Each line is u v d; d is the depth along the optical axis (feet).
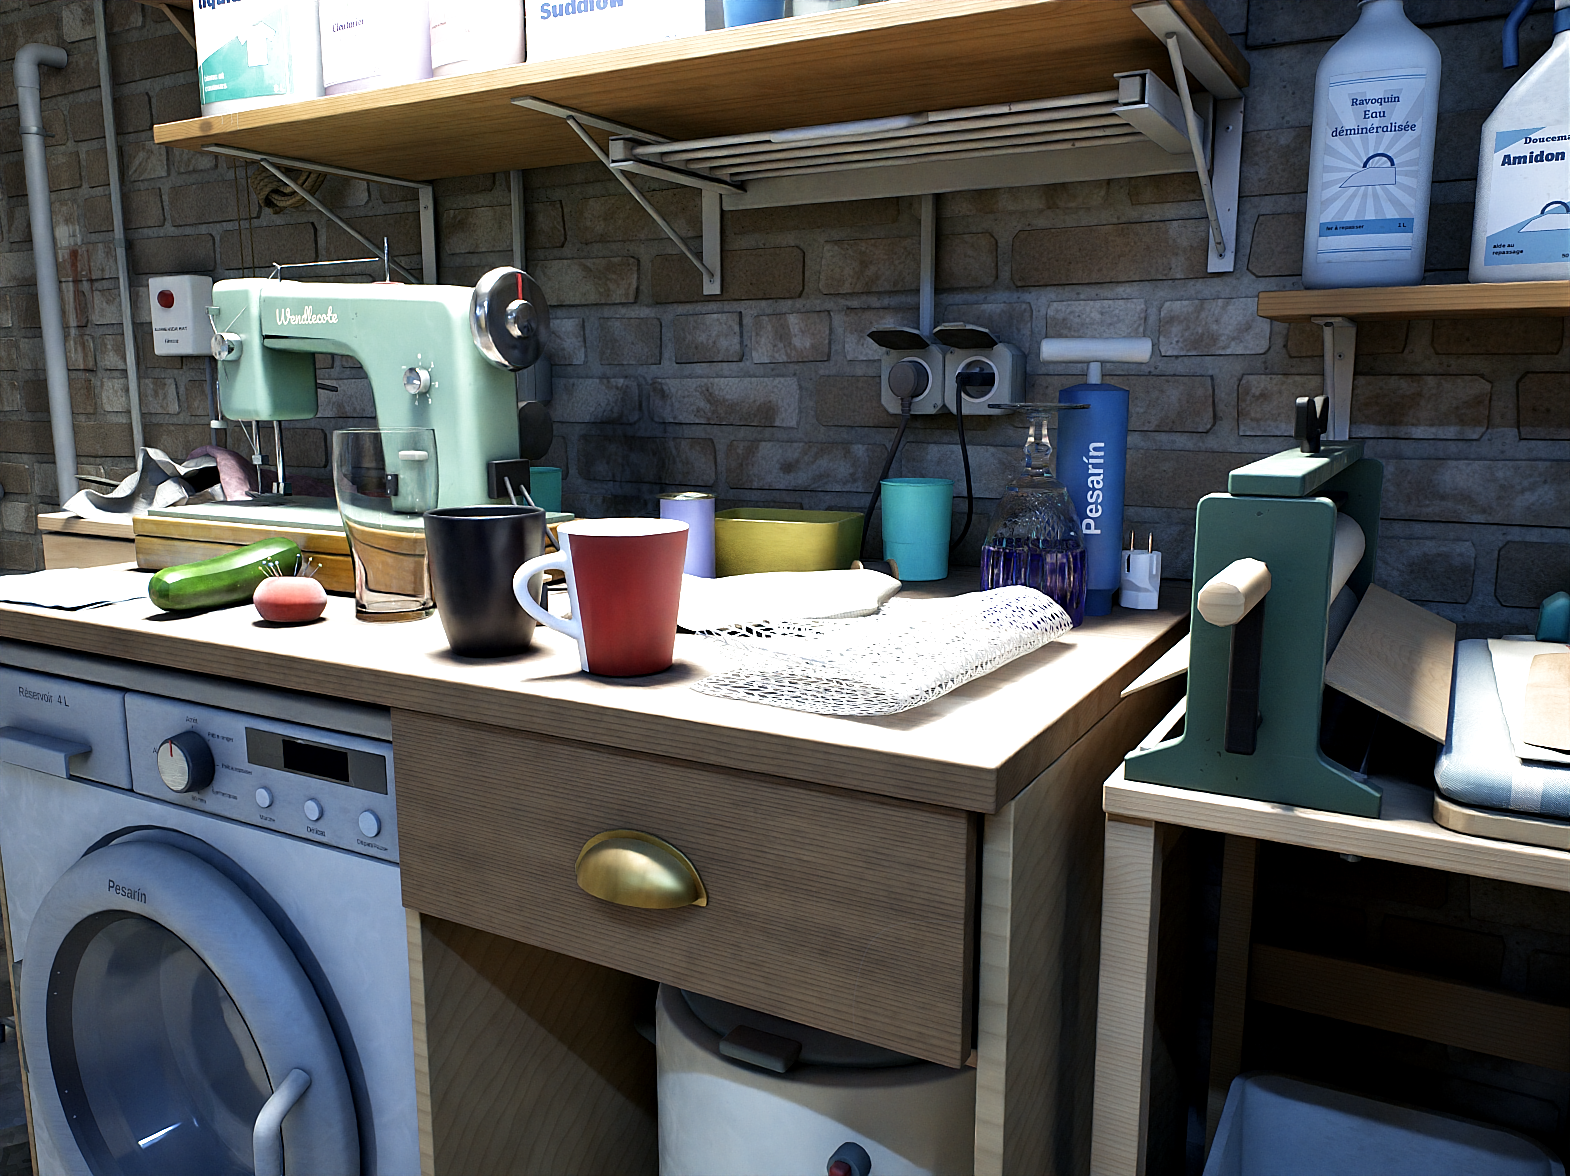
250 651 3.041
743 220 4.614
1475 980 3.753
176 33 6.030
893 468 4.475
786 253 4.550
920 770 2.160
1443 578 3.633
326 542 3.737
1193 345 3.884
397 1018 3.215
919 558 3.981
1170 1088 3.847
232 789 3.399
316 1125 3.252
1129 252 3.939
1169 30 2.974
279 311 3.996
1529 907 3.652
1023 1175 2.444
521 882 2.743
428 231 5.381
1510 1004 3.531
